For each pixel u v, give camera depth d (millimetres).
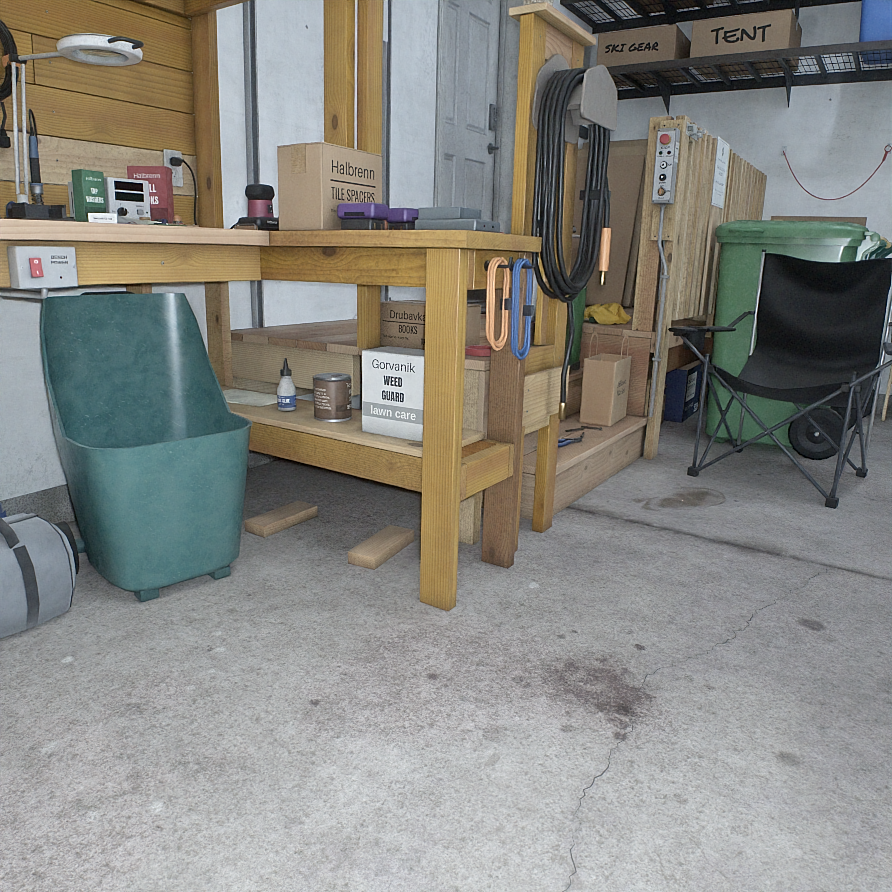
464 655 1535
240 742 1233
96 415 1865
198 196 2382
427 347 1594
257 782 1138
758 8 4178
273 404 2196
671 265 2891
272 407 2152
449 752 1226
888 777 1168
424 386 1622
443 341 1567
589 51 4795
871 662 1528
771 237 3050
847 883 956
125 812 1060
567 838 1041
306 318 2957
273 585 1837
